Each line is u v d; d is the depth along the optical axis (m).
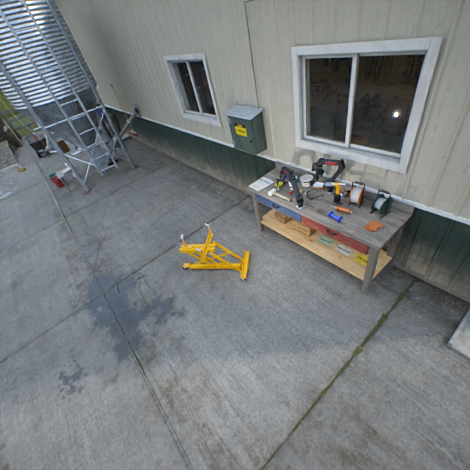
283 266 3.543
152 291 3.687
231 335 2.964
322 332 2.783
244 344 2.857
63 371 3.058
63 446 2.485
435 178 2.299
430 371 2.336
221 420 2.381
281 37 2.666
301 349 2.698
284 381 2.512
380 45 2.039
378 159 2.585
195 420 2.423
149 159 7.287
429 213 2.517
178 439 2.343
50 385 2.963
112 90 7.806
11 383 3.080
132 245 4.560
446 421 2.073
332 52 2.344
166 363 2.877
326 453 2.076
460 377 2.261
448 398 2.174
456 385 2.226
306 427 2.221
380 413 2.191
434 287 2.900
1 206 6.973
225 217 4.611
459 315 2.633
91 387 2.850
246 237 4.118
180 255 4.120
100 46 6.538
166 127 6.221
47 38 4.820
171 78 4.747
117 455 2.345
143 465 2.254
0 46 4.564
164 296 3.577
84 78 5.550
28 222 5.984
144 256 4.278
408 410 2.169
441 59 1.824
